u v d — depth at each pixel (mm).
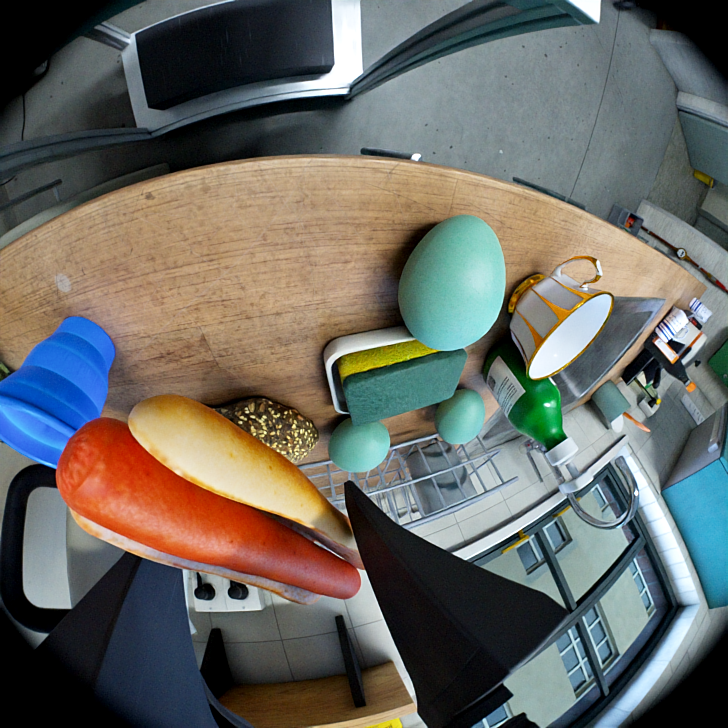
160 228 88
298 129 635
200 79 297
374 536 63
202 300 124
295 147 680
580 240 170
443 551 53
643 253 211
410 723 171
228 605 302
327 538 71
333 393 195
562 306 143
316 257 130
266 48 295
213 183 84
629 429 705
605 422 728
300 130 640
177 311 122
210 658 198
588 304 171
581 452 641
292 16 244
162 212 83
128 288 99
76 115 243
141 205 76
